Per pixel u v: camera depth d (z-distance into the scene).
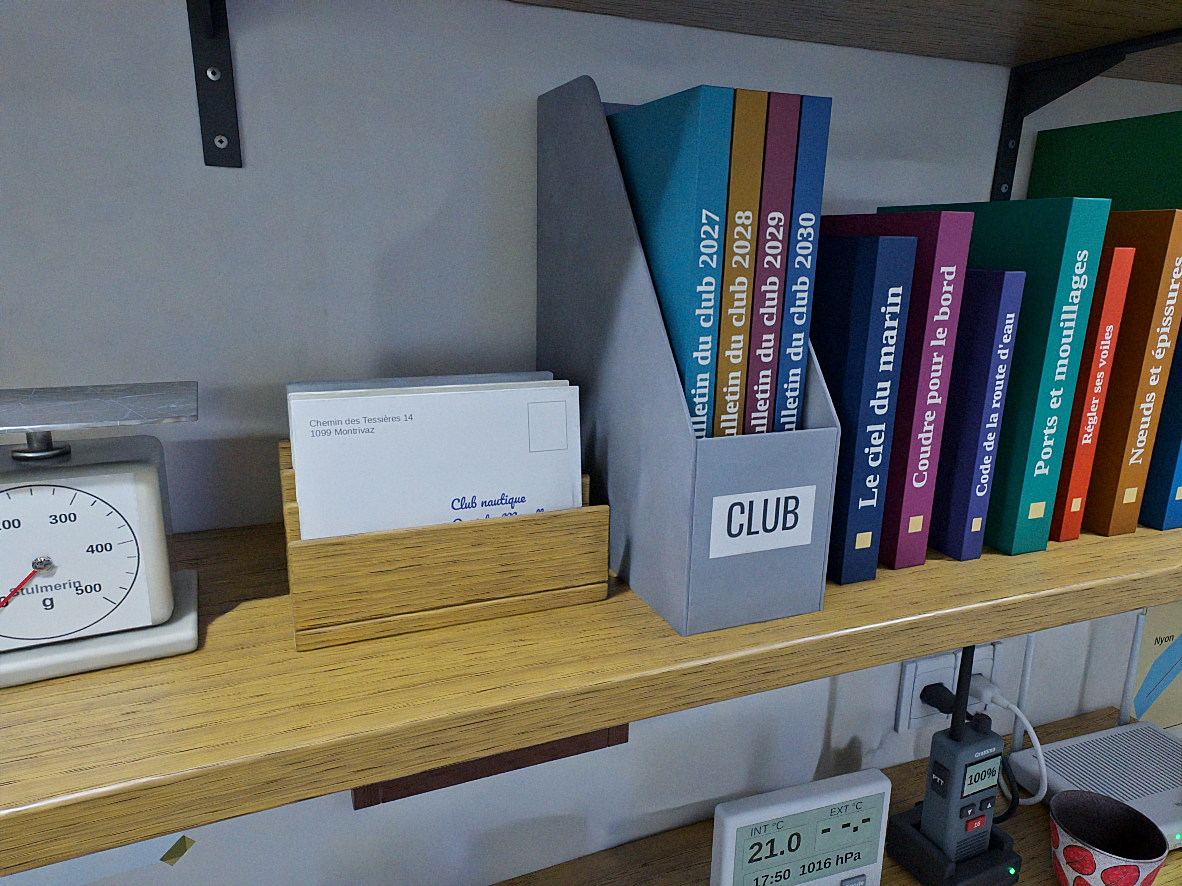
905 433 0.508
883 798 0.710
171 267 0.527
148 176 0.510
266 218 0.541
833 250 0.483
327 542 0.398
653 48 0.616
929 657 0.905
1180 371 0.593
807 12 0.579
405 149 0.564
